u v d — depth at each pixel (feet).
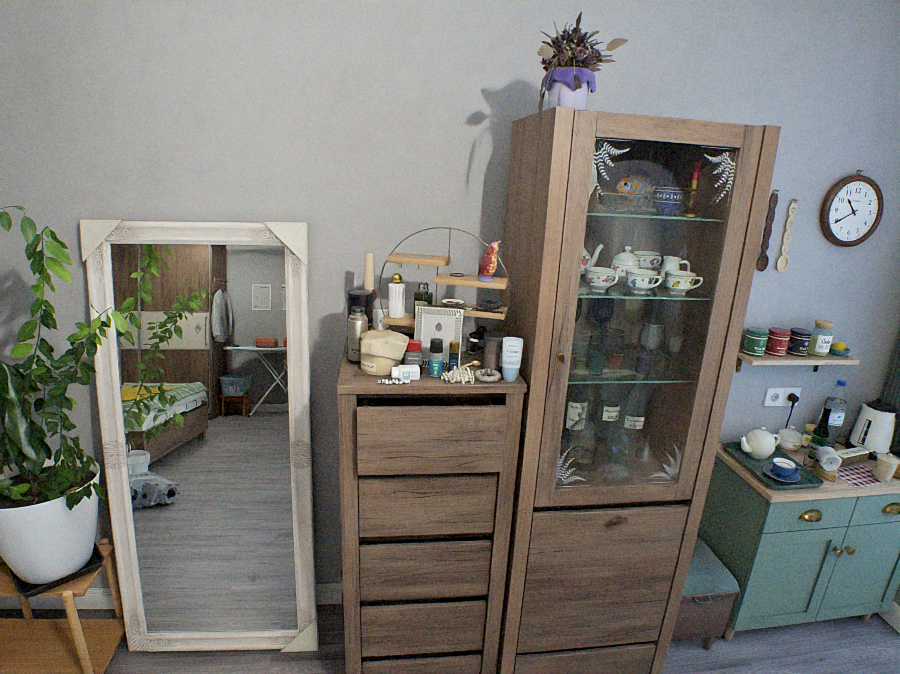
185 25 5.250
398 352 4.806
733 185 4.451
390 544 5.256
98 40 5.186
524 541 5.264
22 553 5.353
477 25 5.580
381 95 5.681
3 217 4.266
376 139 5.809
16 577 5.734
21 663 5.977
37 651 6.161
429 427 4.702
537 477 5.069
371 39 5.503
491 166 6.040
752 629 7.297
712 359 4.914
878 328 7.315
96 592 7.061
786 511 6.321
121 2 5.111
